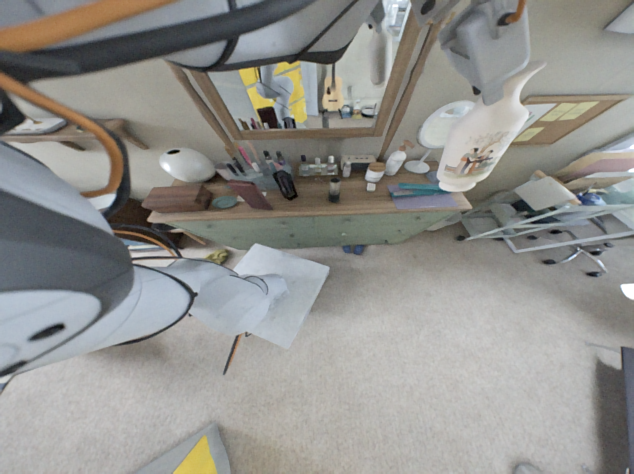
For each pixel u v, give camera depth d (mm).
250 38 128
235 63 137
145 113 602
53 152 745
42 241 53
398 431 830
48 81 499
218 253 1335
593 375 950
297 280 645
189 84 476
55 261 54
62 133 548
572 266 1321
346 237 1073
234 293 289
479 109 246
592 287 1229
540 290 1216
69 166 831
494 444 806
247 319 271
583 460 779
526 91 594
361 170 817
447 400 892
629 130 787
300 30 157
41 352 62
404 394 905
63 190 85
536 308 1148
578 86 586
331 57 193
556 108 653
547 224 1045
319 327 1083
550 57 503
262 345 1029
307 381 935
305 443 808
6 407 876
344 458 782
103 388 918
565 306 1156
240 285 312
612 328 1081
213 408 875
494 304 1163
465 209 680
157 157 803
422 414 863
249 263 685
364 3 143
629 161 736
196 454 703
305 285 635
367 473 758
